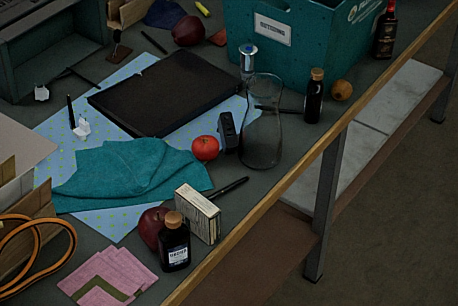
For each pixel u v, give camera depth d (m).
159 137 1.656
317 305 2.283
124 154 1.621
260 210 1.522
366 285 2.345
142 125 1.664
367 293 2.322
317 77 1.641
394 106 2.638
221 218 1.487
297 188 2.311
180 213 1.448
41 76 1.833
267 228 2.207
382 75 1.875
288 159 1.625
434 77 2.778
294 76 1.779
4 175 1.405
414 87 2.728
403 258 2.433
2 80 1.712
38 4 1.768
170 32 2.008
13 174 1.436
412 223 2.553
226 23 1.815
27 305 1.317
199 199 1.405
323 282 2.351
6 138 1.657
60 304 1.320
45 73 1.843
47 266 1.385
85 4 1.889
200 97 1.745
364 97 1.804
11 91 1.725
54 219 1.310
